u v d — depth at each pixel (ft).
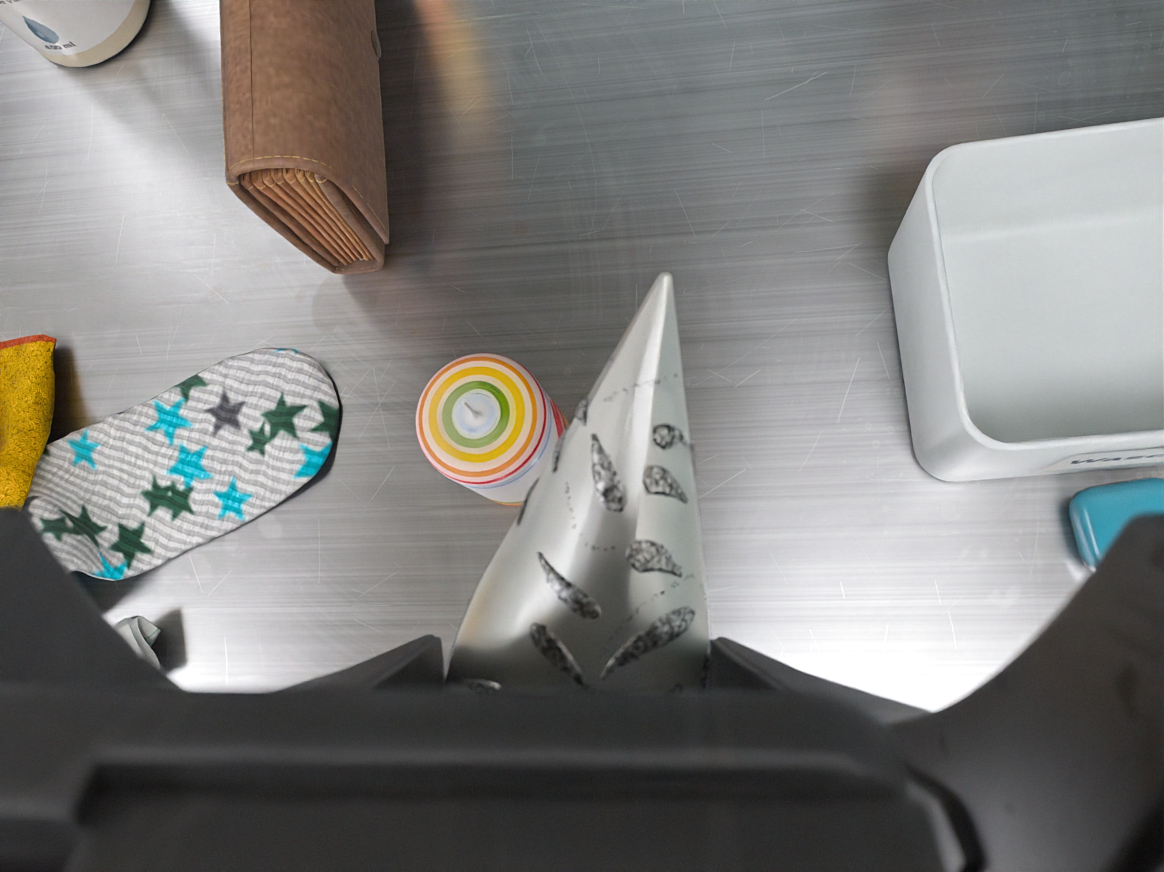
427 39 1.445
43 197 1.506
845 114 1.310
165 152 1.484
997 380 1.197
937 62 1.303
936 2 1.320
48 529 1.281
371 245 1.291
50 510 1.309
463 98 1.414
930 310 1.044
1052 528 1.162
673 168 1.337
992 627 1.151
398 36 1.454
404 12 1.461
